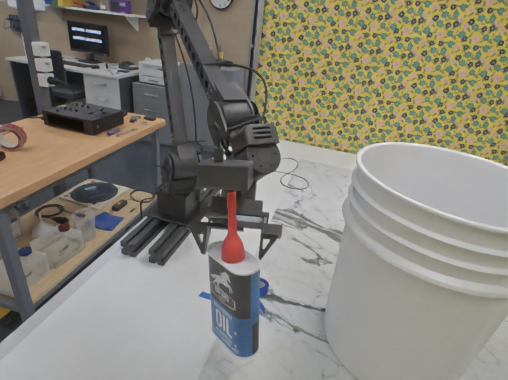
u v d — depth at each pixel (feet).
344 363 1.966
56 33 13.350
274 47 5.081
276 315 2.276
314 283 2.599
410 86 4.783
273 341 2.089
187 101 11.570
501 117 4.626
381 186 1.461
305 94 5.246
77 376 1.768
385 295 1.599
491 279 1.354
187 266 2.619
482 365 2.097
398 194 1.392
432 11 4.343
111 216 6.675
